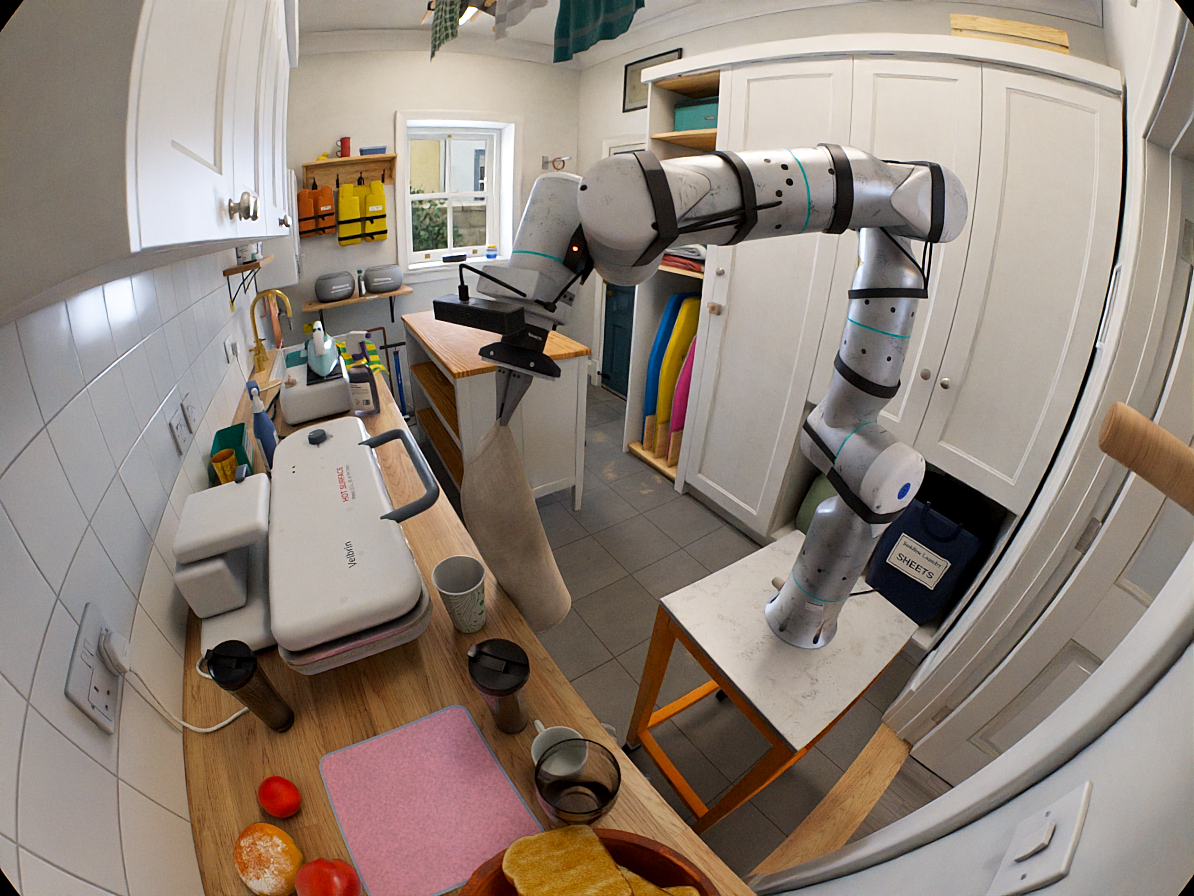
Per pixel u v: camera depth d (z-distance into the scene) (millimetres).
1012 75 559
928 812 320
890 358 521
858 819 921
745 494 2131
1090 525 599
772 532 2062
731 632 758
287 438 787
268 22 405
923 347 1210
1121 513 497
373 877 284
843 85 1064
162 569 489
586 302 3748
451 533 826
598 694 1428
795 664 686
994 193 814
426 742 458
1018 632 791
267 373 1589
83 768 125
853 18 1158
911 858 268
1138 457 88
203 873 194
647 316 2522
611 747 480
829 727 945
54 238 90
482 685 403
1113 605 508
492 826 372
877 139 1074
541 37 2325
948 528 1299
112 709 218
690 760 1199
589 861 245
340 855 296
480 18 1914
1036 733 222
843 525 602
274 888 211
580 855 253
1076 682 583
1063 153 556
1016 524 1030
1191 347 276
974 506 1441
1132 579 470
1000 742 781
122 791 163
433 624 633
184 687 414
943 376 1173
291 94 1793
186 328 809
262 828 268
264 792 303
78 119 65
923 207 355
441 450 2348
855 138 1133
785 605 742
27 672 109
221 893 184
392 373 3274
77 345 305
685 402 2498
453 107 2509
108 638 255
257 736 397
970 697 905
